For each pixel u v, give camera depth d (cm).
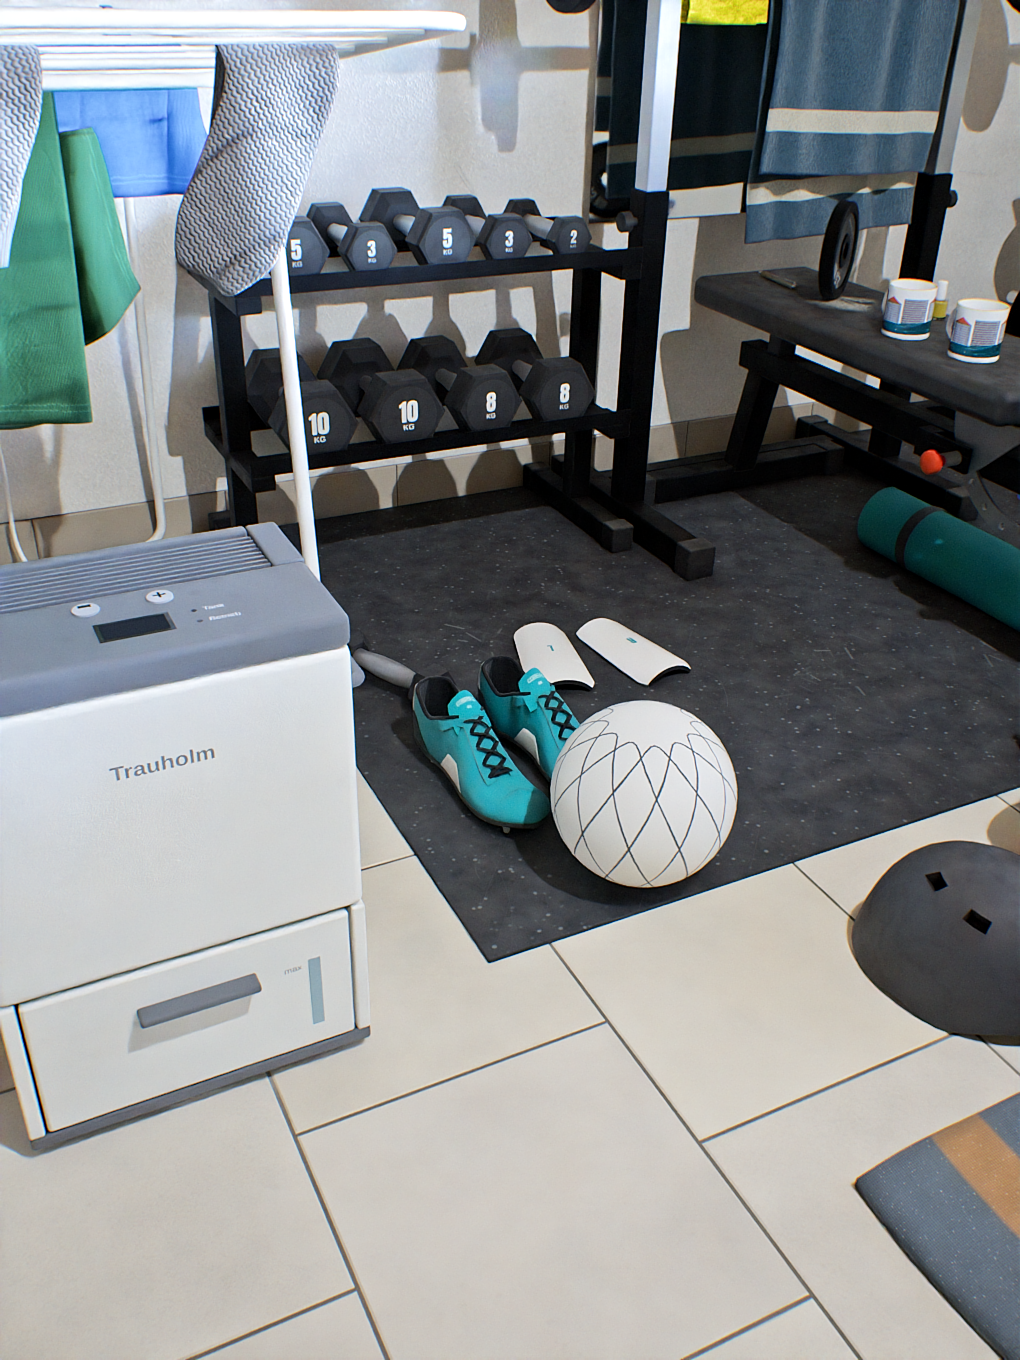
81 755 96.3
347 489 242.0
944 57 222.1
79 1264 105.3
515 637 200.3
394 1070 124.3
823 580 223.3
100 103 134.4
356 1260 106.2
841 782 168.6
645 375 225.2
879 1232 109.8
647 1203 111.8
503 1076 124.0
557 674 186.8
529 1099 121.6
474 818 159.7
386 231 190.7
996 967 125.3
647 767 136.2
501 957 138.0
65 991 107.0
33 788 95.8
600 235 241.8
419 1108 120.3
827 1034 129.9
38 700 92.5
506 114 222.2
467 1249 107.4
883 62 216.7
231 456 204.6
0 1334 99.8
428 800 162.8
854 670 195.3
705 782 137.6
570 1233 109.0
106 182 125.5
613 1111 120.6
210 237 99.2
